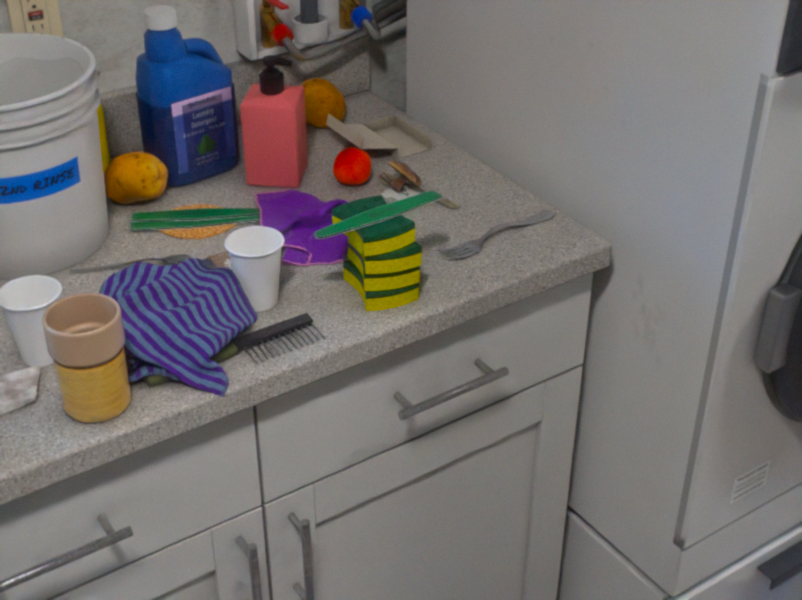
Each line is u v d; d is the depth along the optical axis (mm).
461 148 1827
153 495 1322
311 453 1438
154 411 1247
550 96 1599
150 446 1253
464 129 1803
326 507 1503
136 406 1254
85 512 1277
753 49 1275
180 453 1315
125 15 1669
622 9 1428
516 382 1604
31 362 1308
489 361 1549
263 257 1354
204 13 1737
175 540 1376
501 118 1712
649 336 1581
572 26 1515
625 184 1525
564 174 1627
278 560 1499
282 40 1727
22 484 1179
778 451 1691
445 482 1635
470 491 1679
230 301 1348
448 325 1431
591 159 1567
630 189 1519
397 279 1390
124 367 1226
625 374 1653
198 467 1341
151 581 1386
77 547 1295
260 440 1377
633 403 1658
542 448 1716
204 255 1513
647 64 1421
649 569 1753
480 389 1567
